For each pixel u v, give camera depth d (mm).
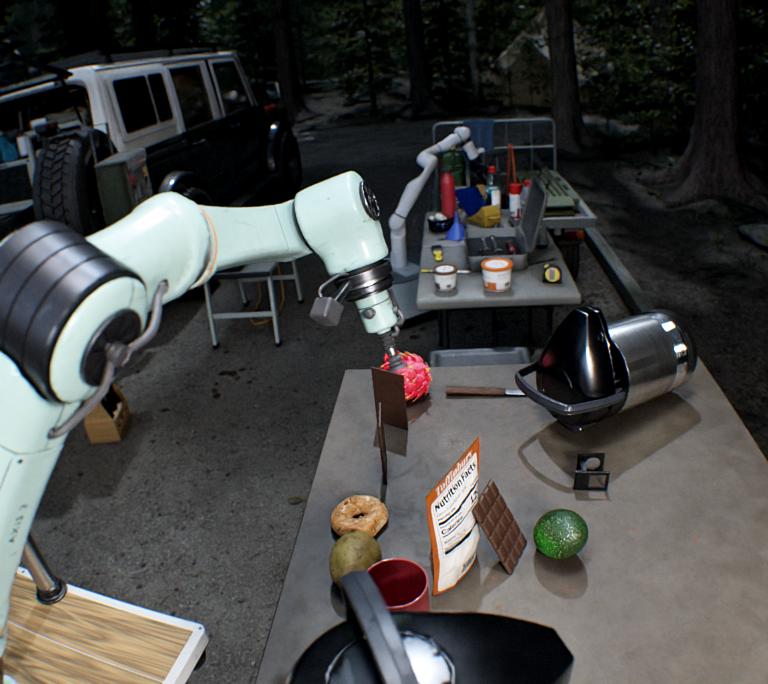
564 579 774
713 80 5252
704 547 778
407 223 5742
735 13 4896
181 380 3371
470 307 2172
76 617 737
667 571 753
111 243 400
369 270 680
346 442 1121
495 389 1211
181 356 3647
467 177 4071
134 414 3076
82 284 339
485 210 2881
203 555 2129
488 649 372
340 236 672
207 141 4855
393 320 712
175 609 1892
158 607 1900
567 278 2247
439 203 3899
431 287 2282
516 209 2966
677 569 752
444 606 760
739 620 650
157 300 416
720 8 4890
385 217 6005
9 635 698
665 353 1030
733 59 5093
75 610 749
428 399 1227
